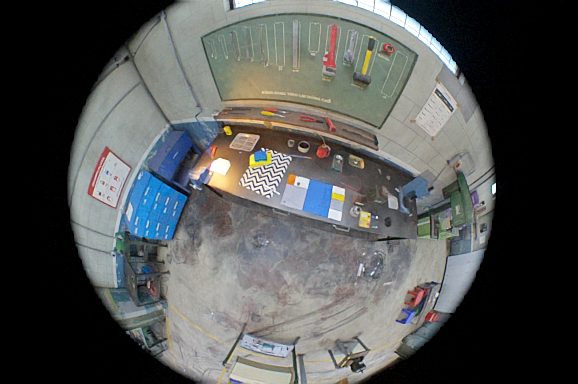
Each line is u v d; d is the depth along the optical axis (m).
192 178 0.807
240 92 0.757
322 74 0.495
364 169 0.939
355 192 0.852
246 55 0.452
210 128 1.292
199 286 1.182
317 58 0.406
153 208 1.054
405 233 0.662
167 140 1.301
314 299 1.142
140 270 0.806
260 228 1.604
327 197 0.845
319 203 0.829
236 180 0.925
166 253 1.354
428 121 0.331
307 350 0.631
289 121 0.781
